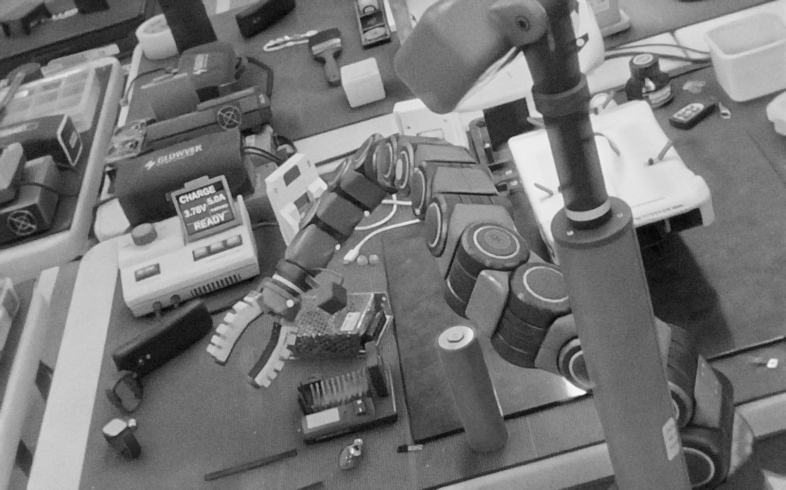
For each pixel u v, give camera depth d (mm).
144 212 1726
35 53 3412
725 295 1332
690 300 1342
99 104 2269
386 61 2072
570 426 1245
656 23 1908
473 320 1008
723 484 996
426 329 1432
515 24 714
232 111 1880
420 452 1276
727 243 1404
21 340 1684
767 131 1578
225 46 2148
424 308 1466
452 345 1184
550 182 1421
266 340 1515
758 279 1338
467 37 712
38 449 1473
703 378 994
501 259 987
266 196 1728
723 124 1621
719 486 996
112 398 1451
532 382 1306
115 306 1679
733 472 995
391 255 1579
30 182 1900
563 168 763
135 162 1762
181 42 2192
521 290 963
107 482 1379
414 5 1331
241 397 1436
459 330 1200
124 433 1383
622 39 1896
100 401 1509
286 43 2257
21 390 1616
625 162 1408
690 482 994
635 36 1892
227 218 1644
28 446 2769
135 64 2394
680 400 962
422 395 1339
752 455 1009
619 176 1382
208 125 1888
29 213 1887
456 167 1092
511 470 1227
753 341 1262
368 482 1261
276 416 1390
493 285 977
